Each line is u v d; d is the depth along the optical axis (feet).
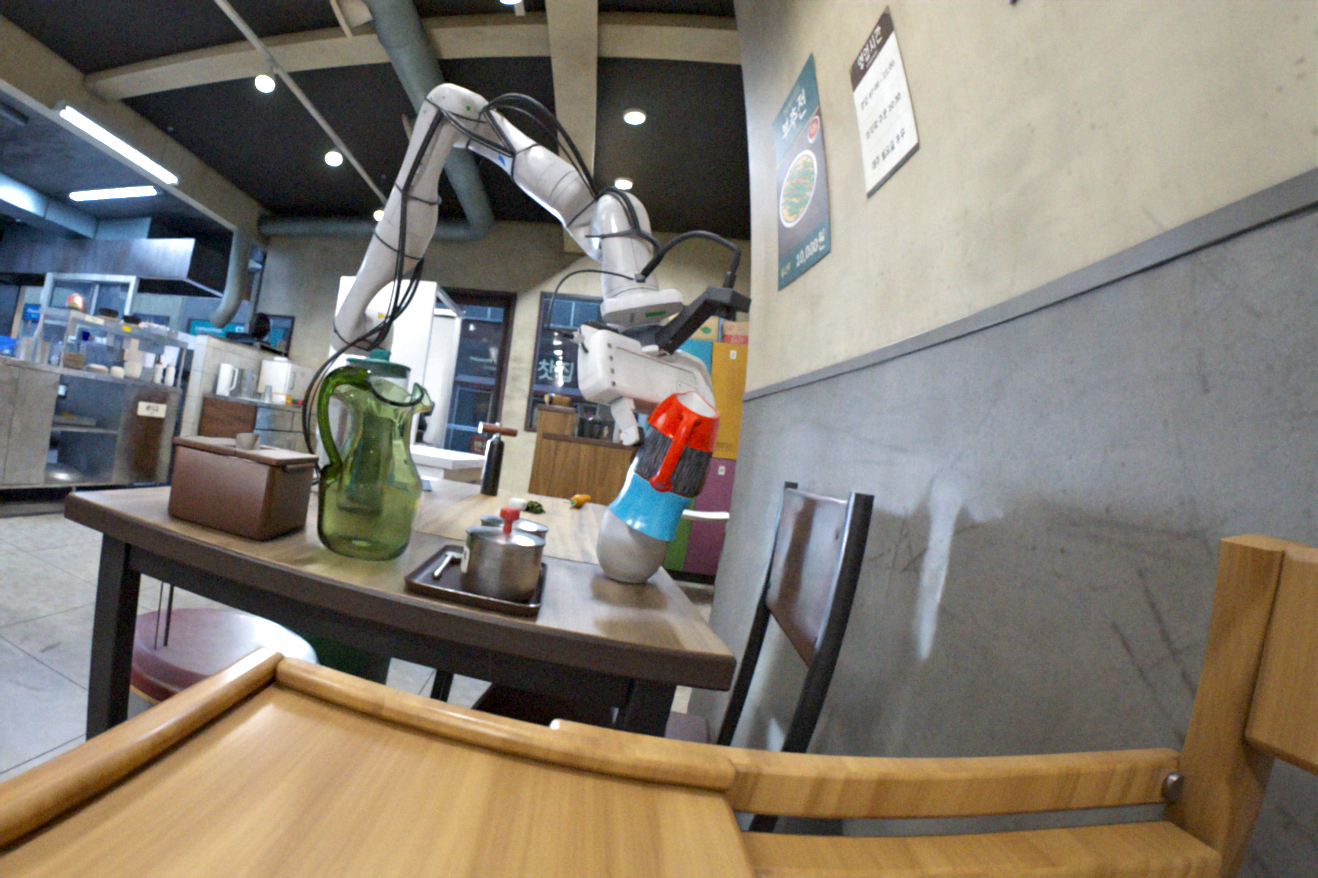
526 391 15.304
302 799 0.521
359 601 1.572
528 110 10.205
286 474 2.011
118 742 0.505
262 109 11.890
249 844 0.435
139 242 18.670
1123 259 0.795
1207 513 0.465
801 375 3.615
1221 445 0.452
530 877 0.418
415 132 2.788
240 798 0.505
